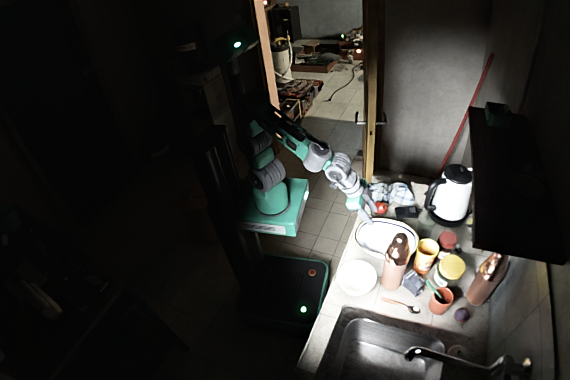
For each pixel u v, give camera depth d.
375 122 1.544
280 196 1.300
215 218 1.359
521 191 0.640
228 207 1.343
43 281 1.304
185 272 2.313
